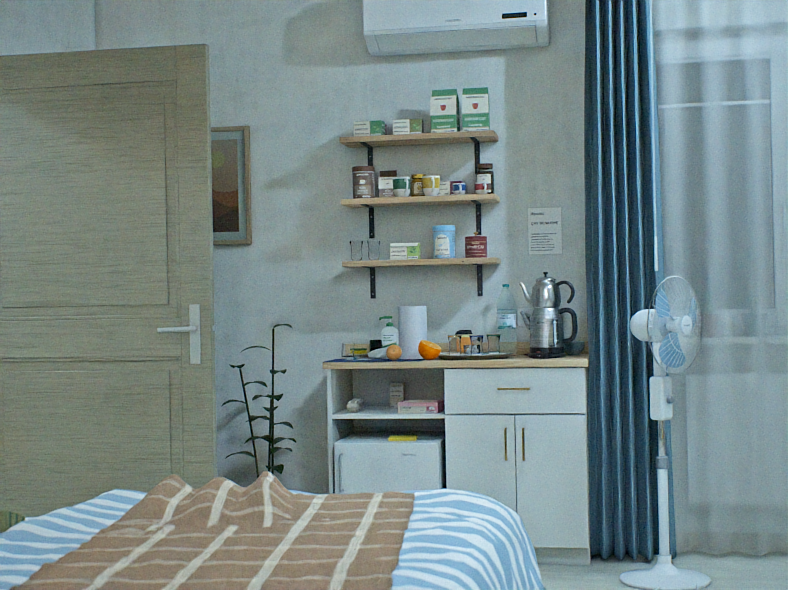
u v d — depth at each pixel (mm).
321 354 5669
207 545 2111
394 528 2205
